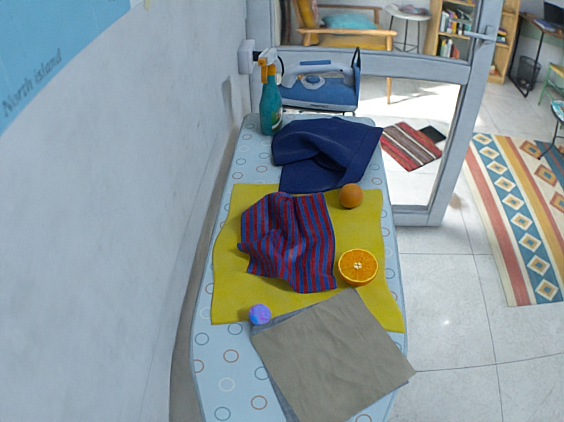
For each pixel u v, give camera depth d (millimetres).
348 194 762
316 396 528
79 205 347
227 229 765
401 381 535
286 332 607
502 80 3054
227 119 1024
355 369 556
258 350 585
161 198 581
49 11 248
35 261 274
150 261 542
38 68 253
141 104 480
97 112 368
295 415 508
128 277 467
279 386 541
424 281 1662
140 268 506
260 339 597
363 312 626
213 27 797
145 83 484
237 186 851
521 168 2209
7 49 208
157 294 570
